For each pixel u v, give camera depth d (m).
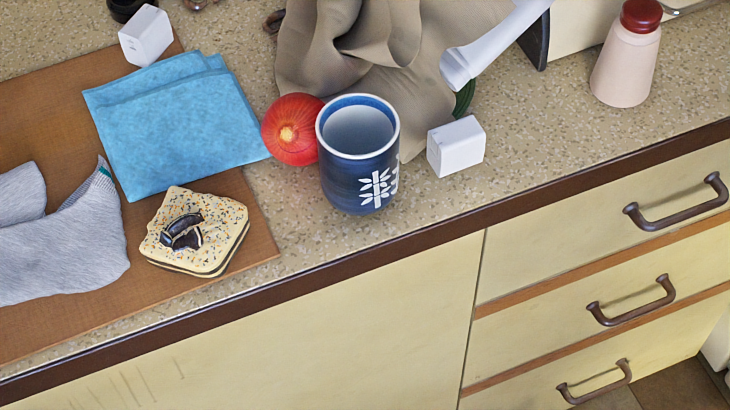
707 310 1.462
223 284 0.814
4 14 1.019
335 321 0.982
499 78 0.947
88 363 0.793
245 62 0.968
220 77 0.945
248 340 0.938
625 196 1.022
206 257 0.776
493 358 1.254
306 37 0.971
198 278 0.813
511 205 0.871
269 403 1.079
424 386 1.234
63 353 0.779
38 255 0.826
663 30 0.981
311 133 0.831
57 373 0.786
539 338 1.263
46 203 0.859
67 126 0.918
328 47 0.869
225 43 0.985
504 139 0.901
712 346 1.666
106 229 0.833
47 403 0.878
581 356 1.394
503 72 0.952
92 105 0.922
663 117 0.912
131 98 0.926
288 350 0.992
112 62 0.967
